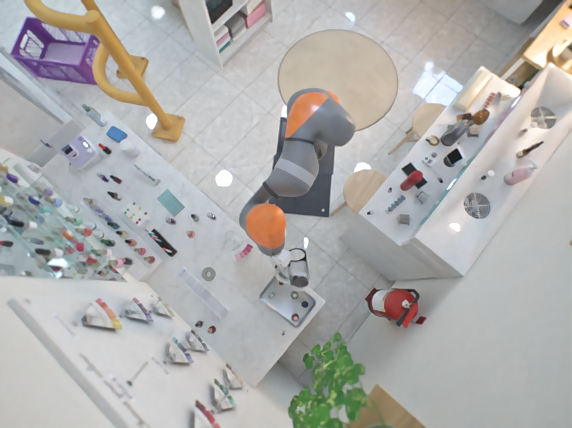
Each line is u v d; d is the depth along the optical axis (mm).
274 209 947
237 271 1404
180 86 2650
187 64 2701
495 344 854
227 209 2386
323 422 692
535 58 1733
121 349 760
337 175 2436
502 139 1447
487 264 1216
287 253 1103
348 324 2175
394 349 1383
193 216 1387
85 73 2527
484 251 1319
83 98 2639
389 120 2541
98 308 793
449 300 1272
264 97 2610
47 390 525
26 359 546
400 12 2794
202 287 1390
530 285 906
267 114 2571
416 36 2731
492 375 782
